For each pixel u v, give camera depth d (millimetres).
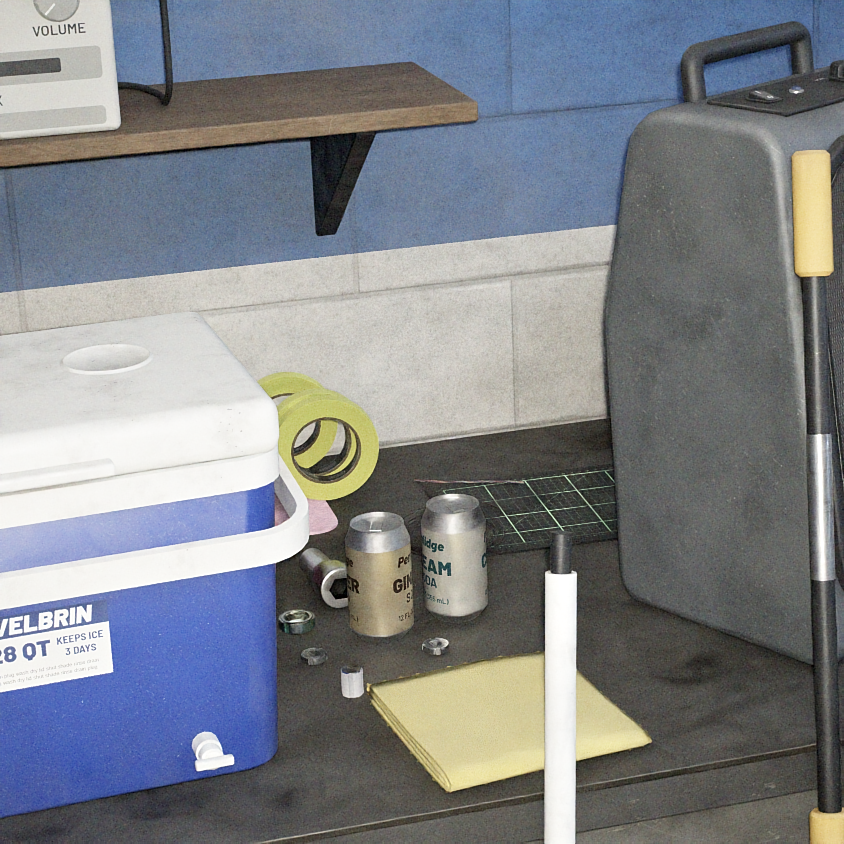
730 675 2044
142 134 2209
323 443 2583
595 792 1869
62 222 2490
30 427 1744
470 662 2044
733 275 1974
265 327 2599
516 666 2034
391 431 2688
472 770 1846
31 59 2177
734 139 1931
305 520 1821
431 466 2602
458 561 2148
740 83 2665
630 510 2155
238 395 1799
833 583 1886
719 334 2006
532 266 2668
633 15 2598
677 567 2128
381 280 2620
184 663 1843
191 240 2539
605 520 2411
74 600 1788
